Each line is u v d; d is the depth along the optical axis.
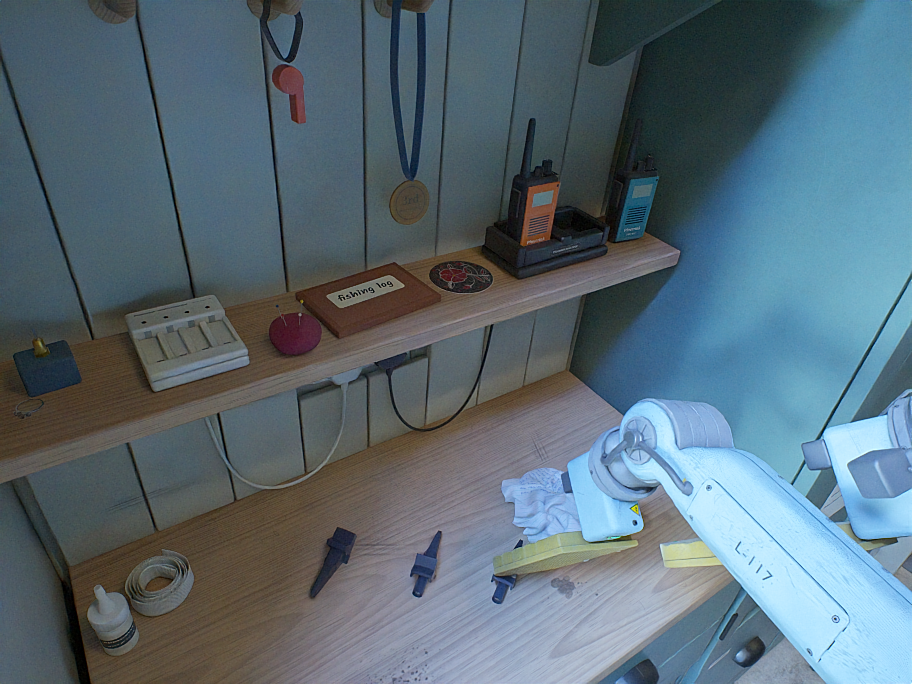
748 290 0.782
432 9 0.620
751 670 1.576
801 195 0.695
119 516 0.731
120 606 0.630
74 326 0.586
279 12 0.539
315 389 0.821
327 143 0.632
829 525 0.414
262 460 0.813
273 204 0.634
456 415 0.974
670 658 0.872
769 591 0.402
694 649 0.935
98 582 0.718
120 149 0.530
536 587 0.756
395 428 0.931
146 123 0.531
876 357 0.679
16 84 0.468
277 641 0.678
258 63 0.556
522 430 0.979
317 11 0.561
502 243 0.741
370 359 0.617
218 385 0.546
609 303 0.993
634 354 0.979
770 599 0.401
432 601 0.731
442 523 0.823
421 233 0.763
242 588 0.726
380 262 0.751
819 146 0.665
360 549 0.781
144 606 0.677
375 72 0.621
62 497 0.675
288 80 0.527
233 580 0.733
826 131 0.655
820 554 0.390
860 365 0.700
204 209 0.597
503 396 1.043
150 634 0.674
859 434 0.447
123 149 0.531
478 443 0.949
